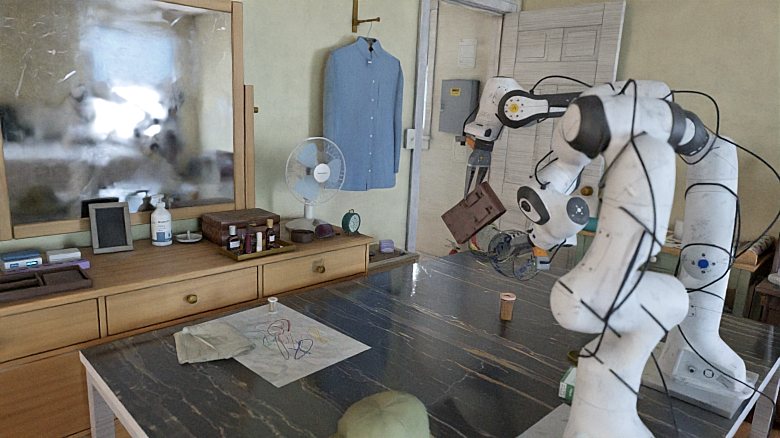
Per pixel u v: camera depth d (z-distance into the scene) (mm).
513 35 3477
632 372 941
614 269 896
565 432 1043
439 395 1271
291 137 2512
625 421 958
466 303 1879
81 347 1537
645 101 929
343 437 950
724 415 1238
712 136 1286
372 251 2781
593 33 3082
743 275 2372
